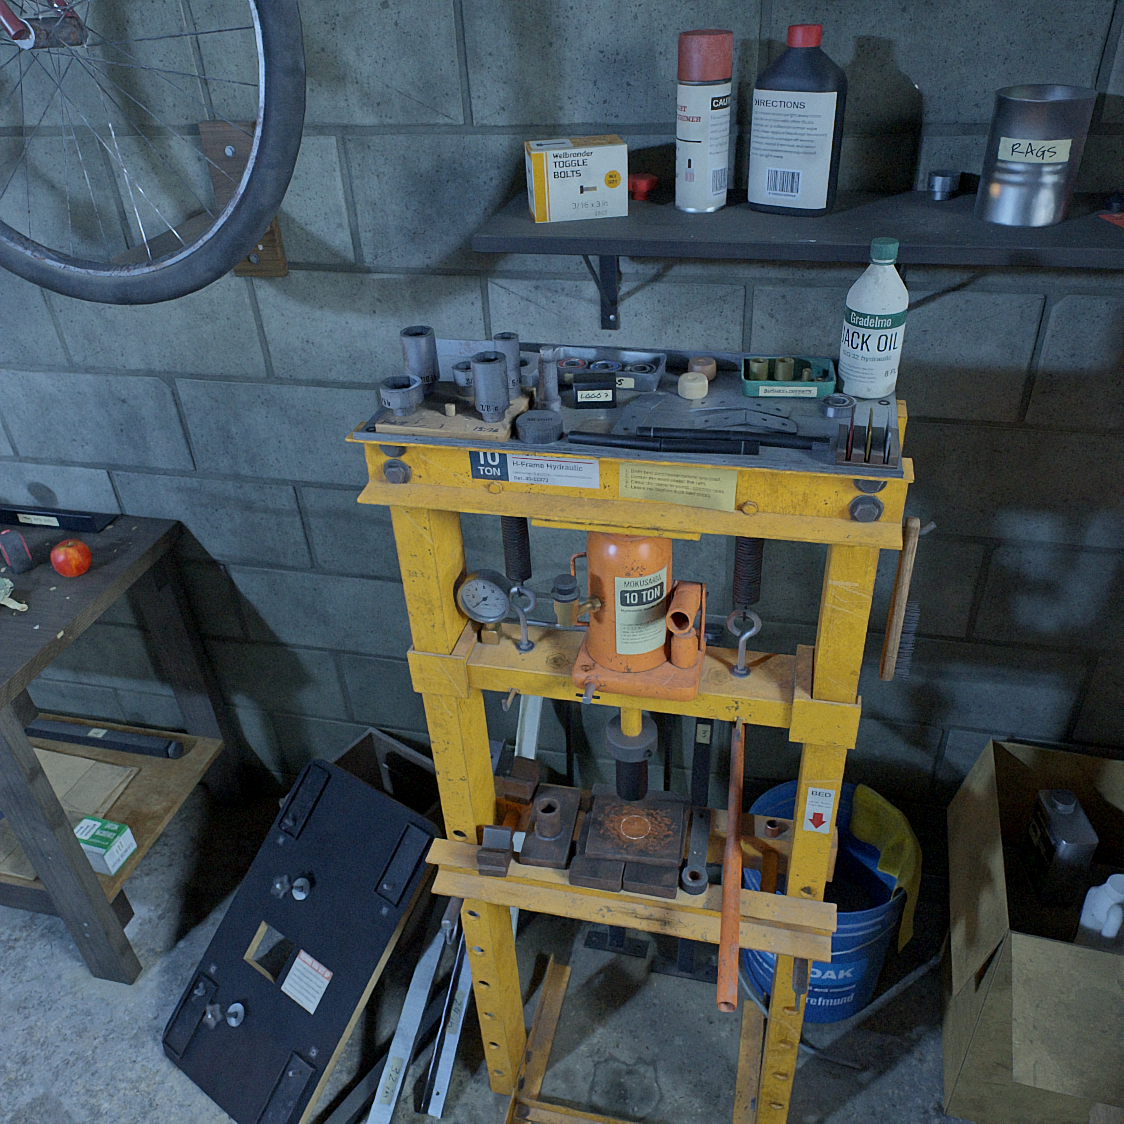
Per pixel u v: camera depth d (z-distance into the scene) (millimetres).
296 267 1556
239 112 1430
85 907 1818
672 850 1282
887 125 1247
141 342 1702
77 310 1696
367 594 1913
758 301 1409
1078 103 1042
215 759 2183
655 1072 1765
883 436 877
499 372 913
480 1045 1822
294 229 1514
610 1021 1850
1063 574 1539
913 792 1871
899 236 1108
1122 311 1302
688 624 1015
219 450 1797
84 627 1680
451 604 1145
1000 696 1698
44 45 1074
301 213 1496
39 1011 1920
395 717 2098
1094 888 1523
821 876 1222
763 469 877
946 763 1813
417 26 1307
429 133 1388
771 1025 1429
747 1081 1741
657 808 1342
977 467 1473
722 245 1129
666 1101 1722
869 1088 1725
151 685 2231
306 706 2146
